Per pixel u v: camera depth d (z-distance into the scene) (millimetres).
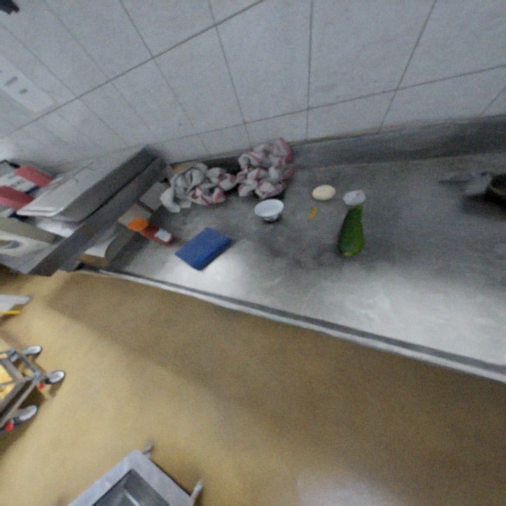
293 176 573
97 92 514
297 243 407
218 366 1035
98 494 638
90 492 638
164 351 1183
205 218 572
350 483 666
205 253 444
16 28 407
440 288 277
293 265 376
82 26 376
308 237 409
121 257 574
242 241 462
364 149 462
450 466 628
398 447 684
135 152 597
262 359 993
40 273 452
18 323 1799
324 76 362
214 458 810
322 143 474
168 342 1214
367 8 273
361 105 395
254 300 353
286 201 508
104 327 1451
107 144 726
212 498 740
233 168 648
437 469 632
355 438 728
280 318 312
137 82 460
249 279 386
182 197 631
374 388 799
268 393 895
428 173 422
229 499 725
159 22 342
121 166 577
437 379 762
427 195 386
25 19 387
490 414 670
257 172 539
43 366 1390
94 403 1109
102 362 1265
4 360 1262
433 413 710
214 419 894
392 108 387
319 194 450
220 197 574
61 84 516
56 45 422
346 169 518
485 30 268
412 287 288
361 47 313
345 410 784
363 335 265
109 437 976
